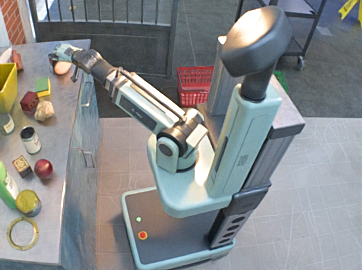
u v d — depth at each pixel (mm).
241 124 748
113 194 2030
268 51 529
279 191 2160
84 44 1568
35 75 1393
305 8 2644
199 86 2746
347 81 3093
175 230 1648
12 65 1205
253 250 1870
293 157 2362
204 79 2821
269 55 532
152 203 1736
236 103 733
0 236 897
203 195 1065
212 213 1732
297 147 2428
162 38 2382
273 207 2076
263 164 968
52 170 1046
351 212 2085
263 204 2085
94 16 3377
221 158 894
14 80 1213
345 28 3933
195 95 2674
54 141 1167
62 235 1002
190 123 1020
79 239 1279
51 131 1196
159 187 1079
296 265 1815
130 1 3657
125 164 2184
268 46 526
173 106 1042
